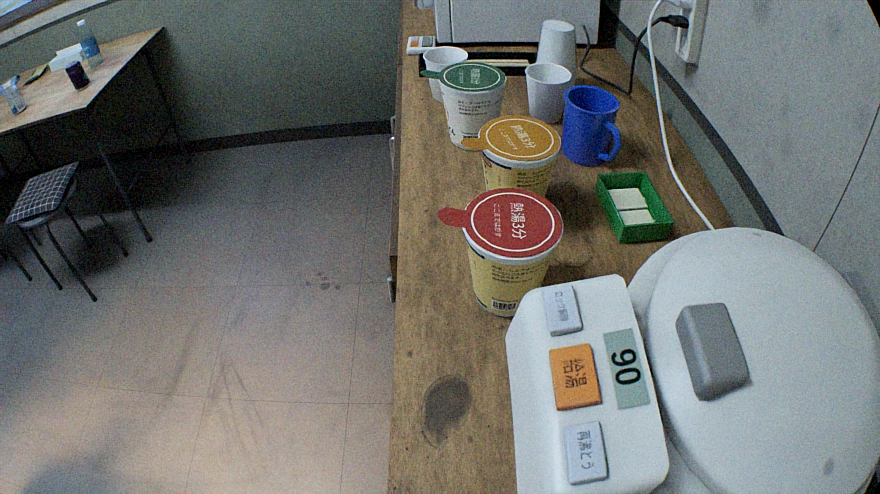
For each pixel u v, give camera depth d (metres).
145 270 1.882
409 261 0.588
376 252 1.784
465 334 0.509
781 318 0.184
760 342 0.179
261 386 1.462
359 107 2.204
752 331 0.184
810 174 0.370
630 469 0.166
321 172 2.154
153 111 2.252
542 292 0.236
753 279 0.204
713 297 0.204
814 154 0.358
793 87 0.375
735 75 0.500
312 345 1.546
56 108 1.485
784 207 0.430
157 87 2.048
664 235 0.551
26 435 1.384
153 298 1.770
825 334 0.169
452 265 0.575
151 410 1.435
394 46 1.968
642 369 0.192
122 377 1.533
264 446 1.322
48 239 2.142
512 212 0.467
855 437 0.131
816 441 0.138
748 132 0.494
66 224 2.200
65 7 1.797
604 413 0.187
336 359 1.500
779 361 0.169
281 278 1.757
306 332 1.583
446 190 0.667
